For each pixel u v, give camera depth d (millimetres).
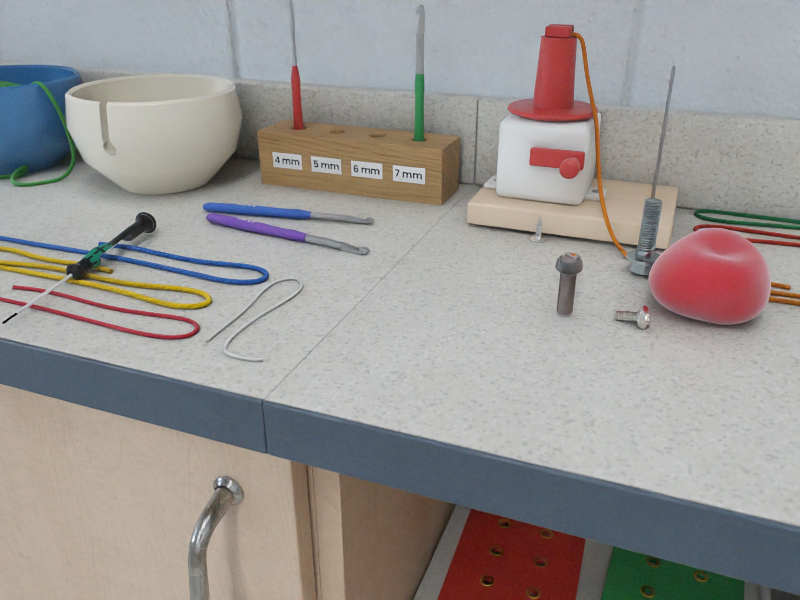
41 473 506
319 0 699
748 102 602
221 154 651
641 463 319
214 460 433
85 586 549
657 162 556
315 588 481
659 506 302
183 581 498
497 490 330
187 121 608
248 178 700
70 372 407
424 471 342
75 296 468
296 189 669
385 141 629
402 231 573
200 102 612
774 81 588
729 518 292
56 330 428
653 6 597
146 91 719
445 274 499
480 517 691
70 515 515
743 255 423
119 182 646
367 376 382
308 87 701
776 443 331
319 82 735
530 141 551
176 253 533
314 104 705
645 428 342
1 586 599
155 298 466
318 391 370
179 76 716
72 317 440
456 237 561
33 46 848
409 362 395
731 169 593
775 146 574
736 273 408
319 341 416
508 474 324
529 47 647
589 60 633
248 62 755
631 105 638
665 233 526
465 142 666
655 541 310
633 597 607
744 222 583
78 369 404
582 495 314
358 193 652
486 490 333
